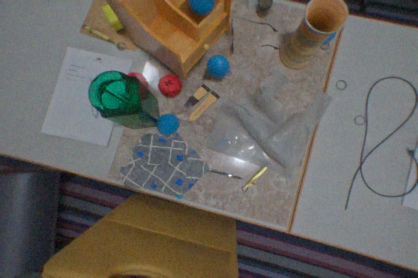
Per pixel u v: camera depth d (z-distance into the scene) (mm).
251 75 637
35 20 656
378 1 1451
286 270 1285
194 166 593
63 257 408
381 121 623
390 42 646
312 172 609
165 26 559
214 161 612
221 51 644
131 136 620
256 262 1290
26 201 1032
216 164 611
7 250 986
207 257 516
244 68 639
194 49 552
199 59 642
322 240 591
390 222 595
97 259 422
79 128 618
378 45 645
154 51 576
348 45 646
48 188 1120
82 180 1341
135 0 468
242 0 660
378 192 603
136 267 438
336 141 618
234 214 598
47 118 621
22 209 1021
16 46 648
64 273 381
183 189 565
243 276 1283
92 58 639
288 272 1284
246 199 602
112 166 612
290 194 603
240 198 602
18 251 1005
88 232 501
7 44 649
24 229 1023
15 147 619
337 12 480
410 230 593
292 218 601
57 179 1171
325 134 620
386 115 625
